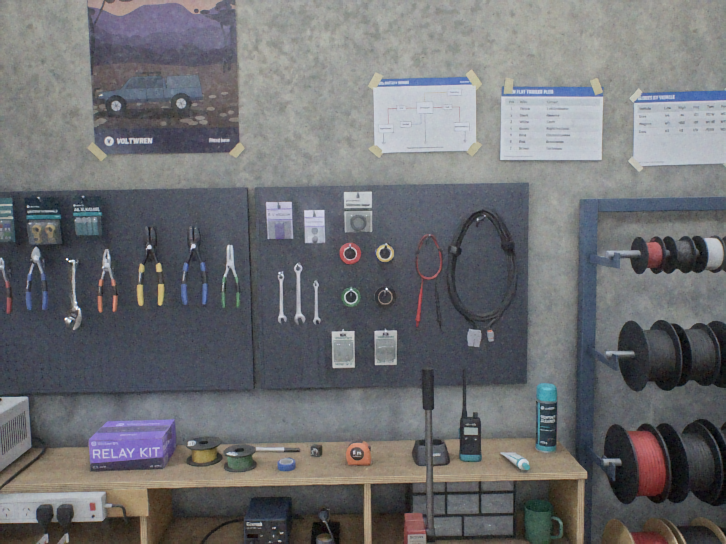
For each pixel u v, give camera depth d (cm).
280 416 192.2
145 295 186.0
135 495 166.0
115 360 187.8
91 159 184.1
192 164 184.6
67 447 190.7
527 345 190.9
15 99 182.2
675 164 185.8
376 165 185.2
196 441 180.0
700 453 166.7
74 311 180.4
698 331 167.7
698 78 183.8
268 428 192.6
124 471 172.4
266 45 181.5
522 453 180.0
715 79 183.9
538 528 173.5
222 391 191.3
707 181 186.7
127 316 186.5
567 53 182.7
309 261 185.5
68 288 185.5
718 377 170.1
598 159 185.1
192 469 172.9
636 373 167.9
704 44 182.9
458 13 181.2
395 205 184.2
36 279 185.1
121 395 191.1
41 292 185.5
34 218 179.8
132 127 183.1
